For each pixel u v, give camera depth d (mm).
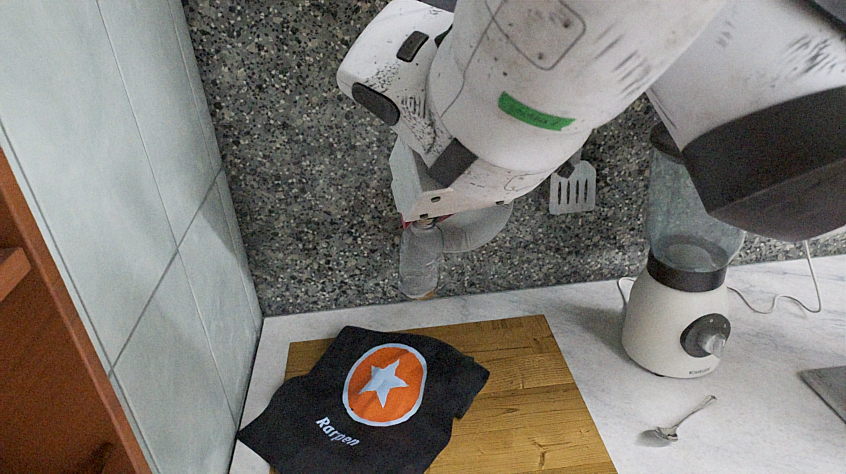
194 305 684
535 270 1028
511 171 275
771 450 713
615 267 1042
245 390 866
